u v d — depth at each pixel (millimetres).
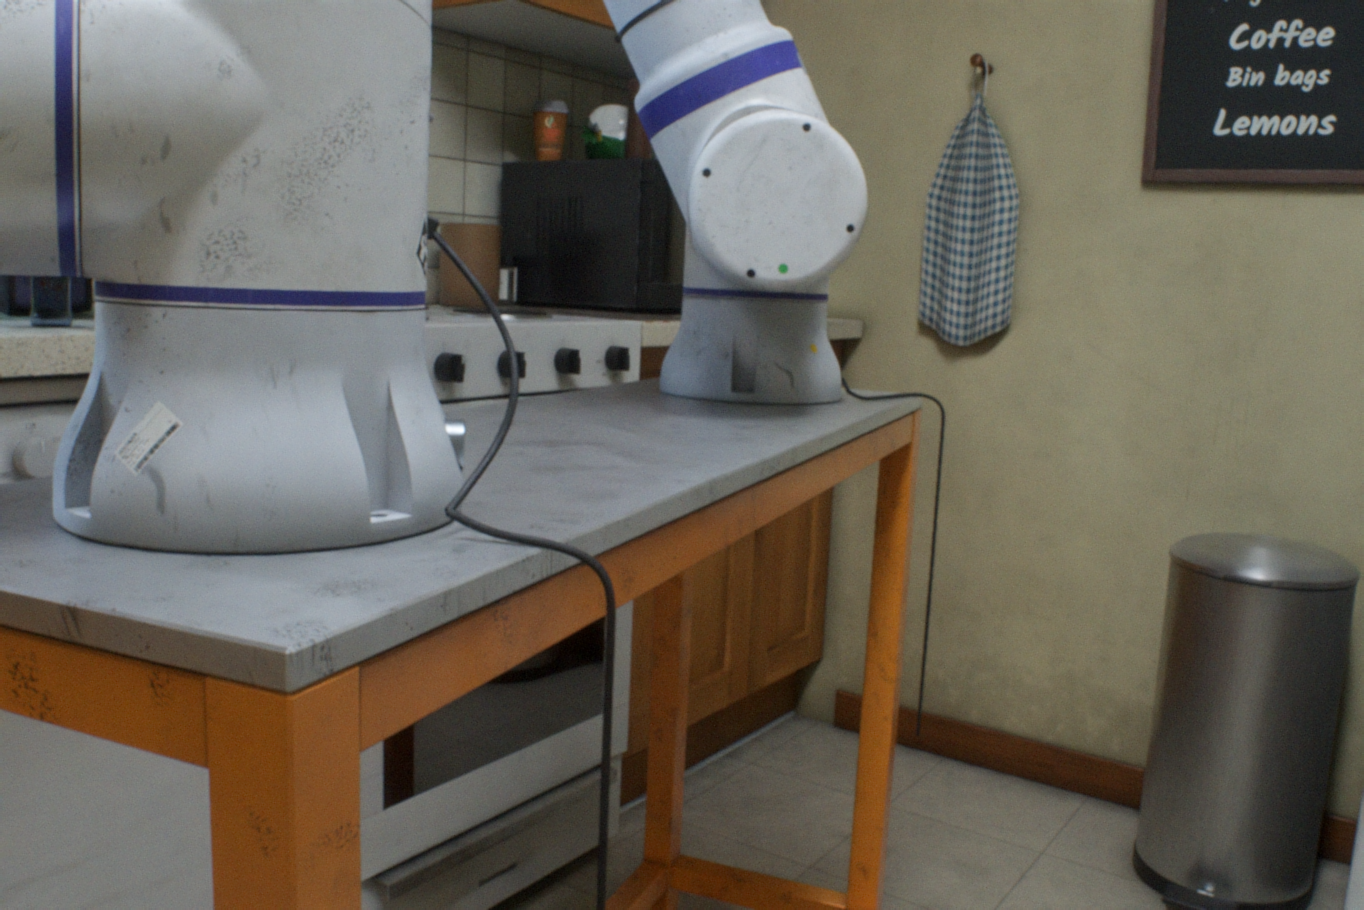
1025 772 2366
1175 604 1902
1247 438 2082
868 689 1414
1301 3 1947
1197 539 1938
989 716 2413
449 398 1517
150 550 501
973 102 2313
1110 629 2254
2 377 1048
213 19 486
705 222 1007
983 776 2376
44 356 1076
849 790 2286
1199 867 1863
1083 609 2281
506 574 513
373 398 544
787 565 2433
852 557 2562
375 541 531
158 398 507
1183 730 1877
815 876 1945
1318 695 1794
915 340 2432
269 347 510
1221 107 2038
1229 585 1803
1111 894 1916
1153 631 2207
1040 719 2351
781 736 2545
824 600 2594
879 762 1419
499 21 2148
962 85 2323
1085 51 2180
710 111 1007
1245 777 1814
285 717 388
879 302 2470
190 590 445
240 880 405
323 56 504
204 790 1313
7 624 438
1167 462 2166
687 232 1251
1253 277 2051
